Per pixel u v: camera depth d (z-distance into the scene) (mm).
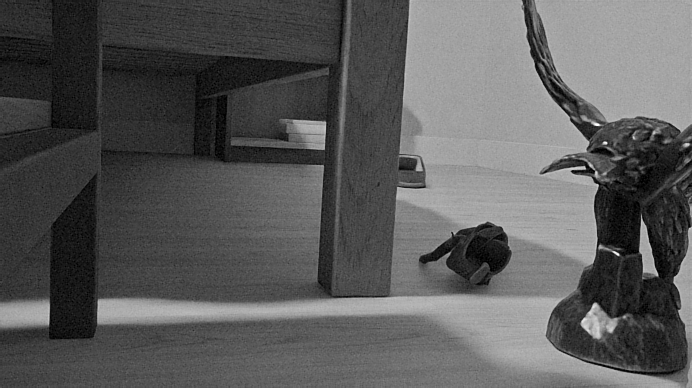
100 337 486
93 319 481
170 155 2499
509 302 652
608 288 499
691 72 1846
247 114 2672
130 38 565
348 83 607
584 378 462
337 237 623
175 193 1357
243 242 878
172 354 460
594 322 498
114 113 2567
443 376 449
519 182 2192
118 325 515
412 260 826
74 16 453
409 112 2896
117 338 486
